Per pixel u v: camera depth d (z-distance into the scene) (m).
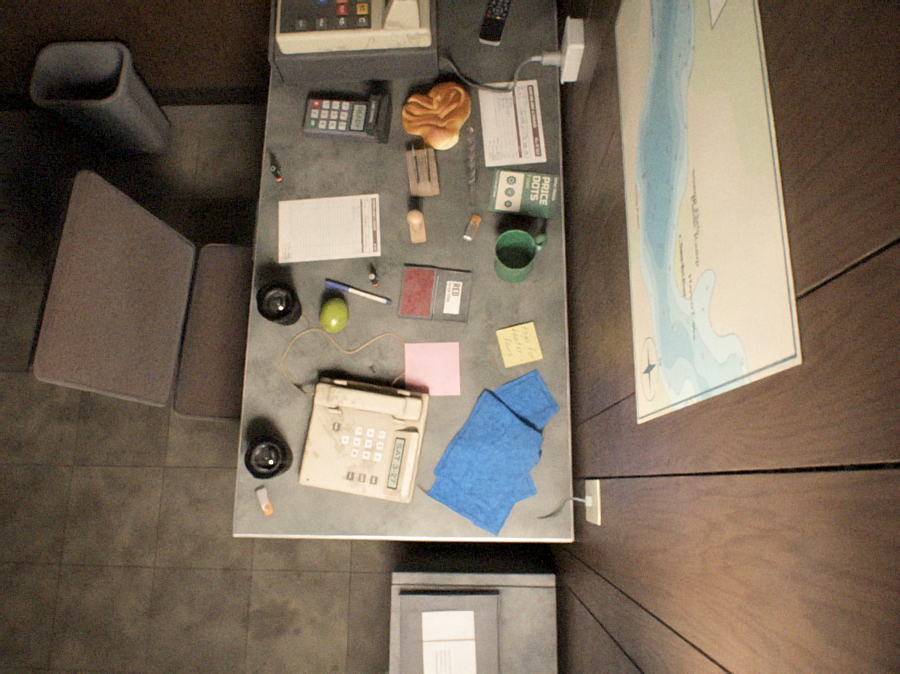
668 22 0.635
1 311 2.129
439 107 1.346
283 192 1.369
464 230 1.334
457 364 1.271
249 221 2.165
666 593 0.646
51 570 1.935
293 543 1.926
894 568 0.288
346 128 1.359
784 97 0.396
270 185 1.374
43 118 2.288
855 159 0.320
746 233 0.452
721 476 0.501
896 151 0.288
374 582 1.893
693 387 0.566
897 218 0.288
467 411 1.250
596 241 1.049
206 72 2.092
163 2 1.777
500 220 1.336
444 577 1.416
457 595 1.360
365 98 1.412
